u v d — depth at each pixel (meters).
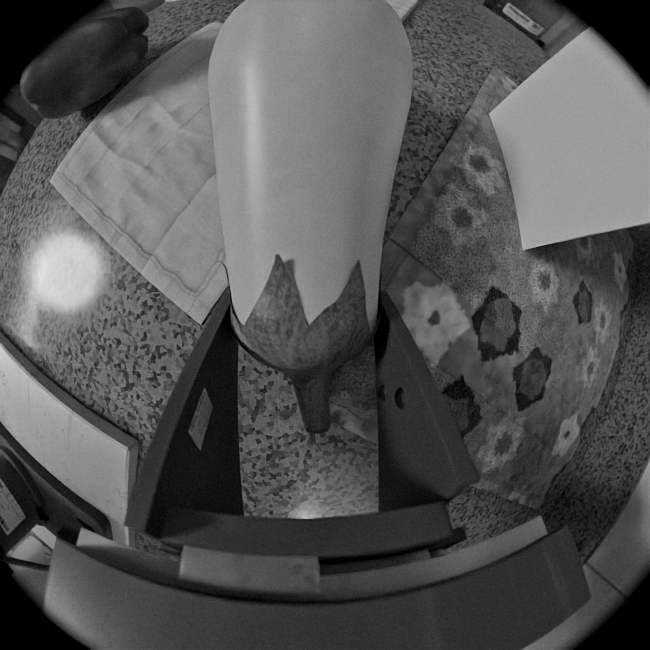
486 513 0.139
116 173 0.094
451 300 0.117
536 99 0.072
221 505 0.060
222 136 0.055
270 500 0.119
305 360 0.069
